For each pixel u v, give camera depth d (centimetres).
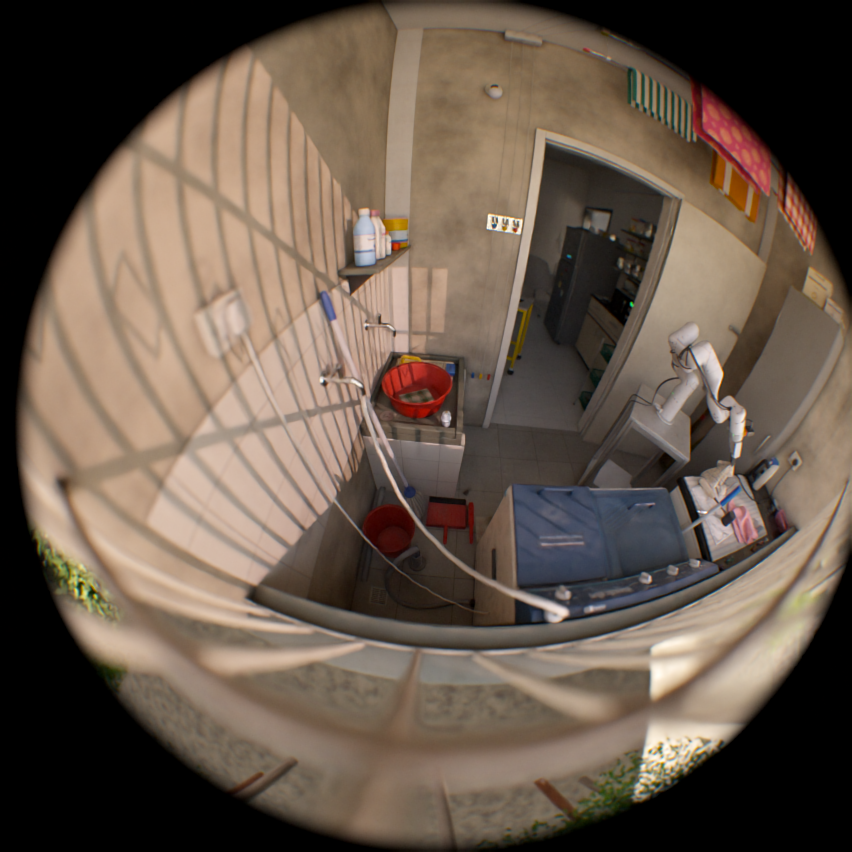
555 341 338.8
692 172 47.8
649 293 116.6
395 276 132.2
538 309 391.0
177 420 26.2
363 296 102.2
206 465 32.5
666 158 50.2
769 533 53.5
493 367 172.9
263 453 50.4
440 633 42.6
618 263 220.4
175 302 21.5
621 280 244.4
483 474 183.3
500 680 34.9
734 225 56.1
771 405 65.7
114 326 11.7
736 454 61.3
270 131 20.6
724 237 60.9
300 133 28.4
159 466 22.4
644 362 143.5
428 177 90.4
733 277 73.1
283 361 55.0
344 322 88.1
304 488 70.9
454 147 77.2
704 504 71.5
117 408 14.4
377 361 140.4
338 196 58.7
